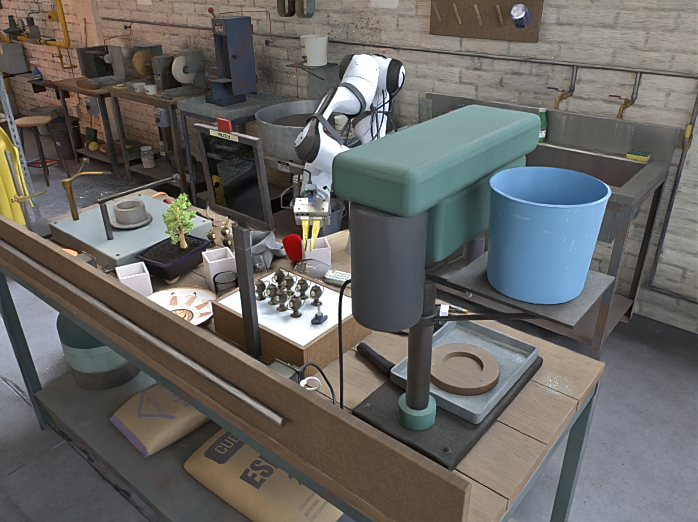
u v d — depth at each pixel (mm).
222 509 1885
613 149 2873
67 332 2281
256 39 4270
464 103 3305
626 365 2786
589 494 2125
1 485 2194
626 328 3060
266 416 1153
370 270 904
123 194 1934
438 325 1579
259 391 1183
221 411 1326
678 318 3036
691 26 2535
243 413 1264
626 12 2675
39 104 7041
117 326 1545
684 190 2793
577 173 953
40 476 2230
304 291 1528
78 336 2272
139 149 5553
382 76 1863
